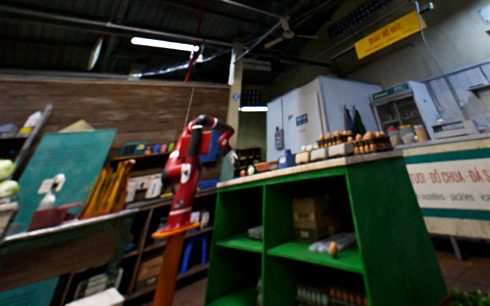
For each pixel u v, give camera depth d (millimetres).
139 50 7013
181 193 1722
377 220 1243
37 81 3098
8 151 2706
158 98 3739
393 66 5946
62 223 1273
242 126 8810
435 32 5390
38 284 2176
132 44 6768
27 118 2898
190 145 1911
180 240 1609
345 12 7995
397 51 5984
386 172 1458
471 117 4445
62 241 1198
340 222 1687
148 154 3205
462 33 4964
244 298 1905
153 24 6516
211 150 3717
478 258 2207
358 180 1293
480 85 4276
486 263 2101
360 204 1226
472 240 2619
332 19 8439
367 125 4913
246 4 6999
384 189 1378
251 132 8905
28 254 1129
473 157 2307
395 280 1142
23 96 2968
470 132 2373
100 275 2443
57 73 3521
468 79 4643
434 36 5380
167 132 3589
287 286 1591
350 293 1282
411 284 1184
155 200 2850
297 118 4813
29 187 2398
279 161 1816
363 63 6654
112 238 1290
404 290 1146
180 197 1707
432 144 2582
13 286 1070
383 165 1472
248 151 8493
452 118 4663
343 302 1282
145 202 2795
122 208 1377
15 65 6210
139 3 5953
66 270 1166
